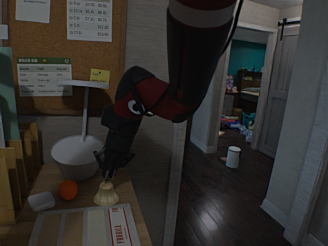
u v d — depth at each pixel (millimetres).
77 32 806
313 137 1517
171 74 371
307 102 1699
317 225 1575
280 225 1886
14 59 762
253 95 6632
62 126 883
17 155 612
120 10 834
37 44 775
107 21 829
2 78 567
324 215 1526
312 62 1648
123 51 870
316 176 1485
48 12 759
